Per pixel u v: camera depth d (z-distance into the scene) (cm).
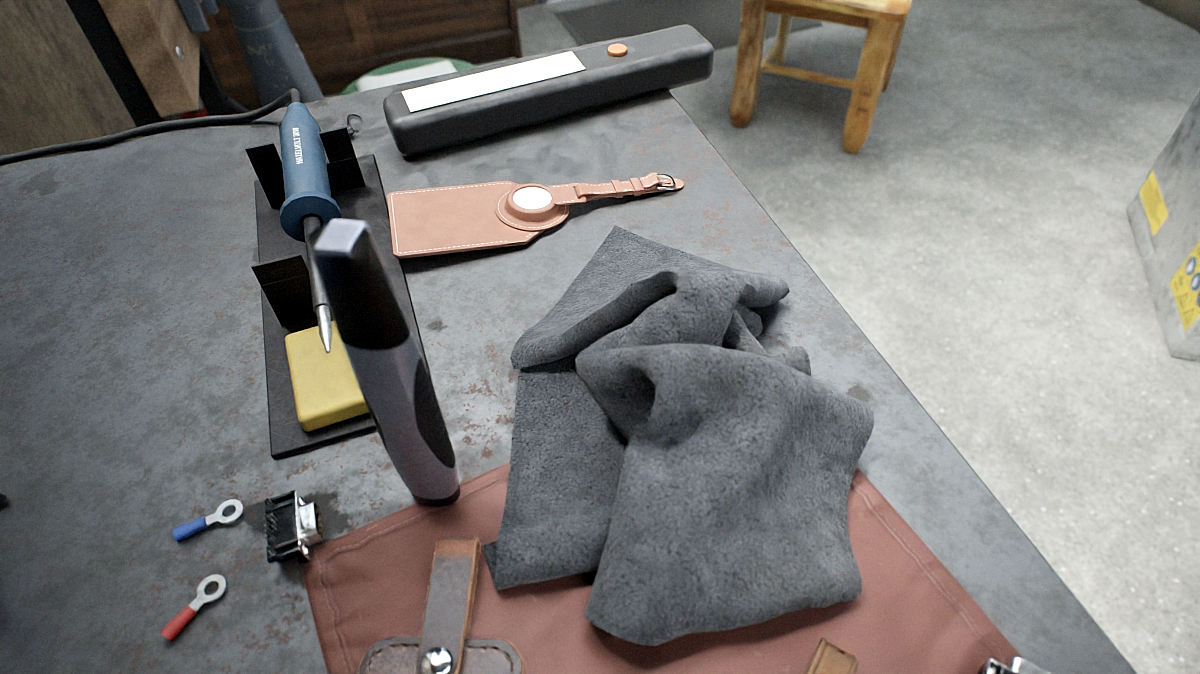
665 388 28.9
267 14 92.0
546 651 29.0
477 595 30.6
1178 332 142.5
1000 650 28.3
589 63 53.3
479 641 28.9
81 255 46.2
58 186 51.2
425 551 32.0
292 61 97.3
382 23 214.4
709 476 28.6
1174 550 118.4
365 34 212.5
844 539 30.9
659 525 27.8
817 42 231.3
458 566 30.3
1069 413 136.4
